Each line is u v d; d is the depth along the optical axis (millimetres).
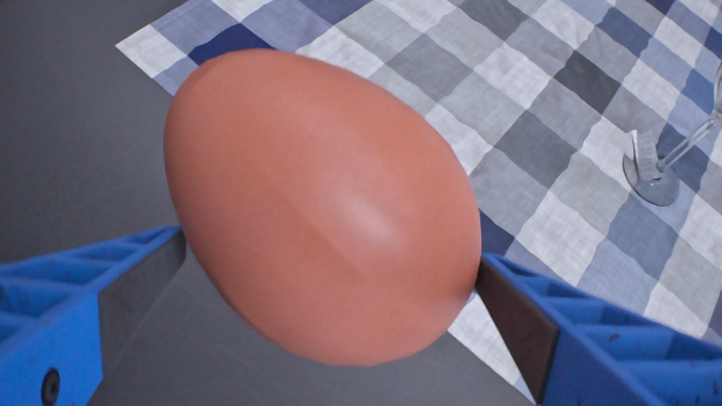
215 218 92
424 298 97
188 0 405
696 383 63
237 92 92
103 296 72
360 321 94
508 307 98
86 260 85
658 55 493
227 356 287
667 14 535
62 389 62
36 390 55
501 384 309
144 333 283
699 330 352
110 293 75
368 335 97
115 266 83
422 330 102
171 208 321
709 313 361
